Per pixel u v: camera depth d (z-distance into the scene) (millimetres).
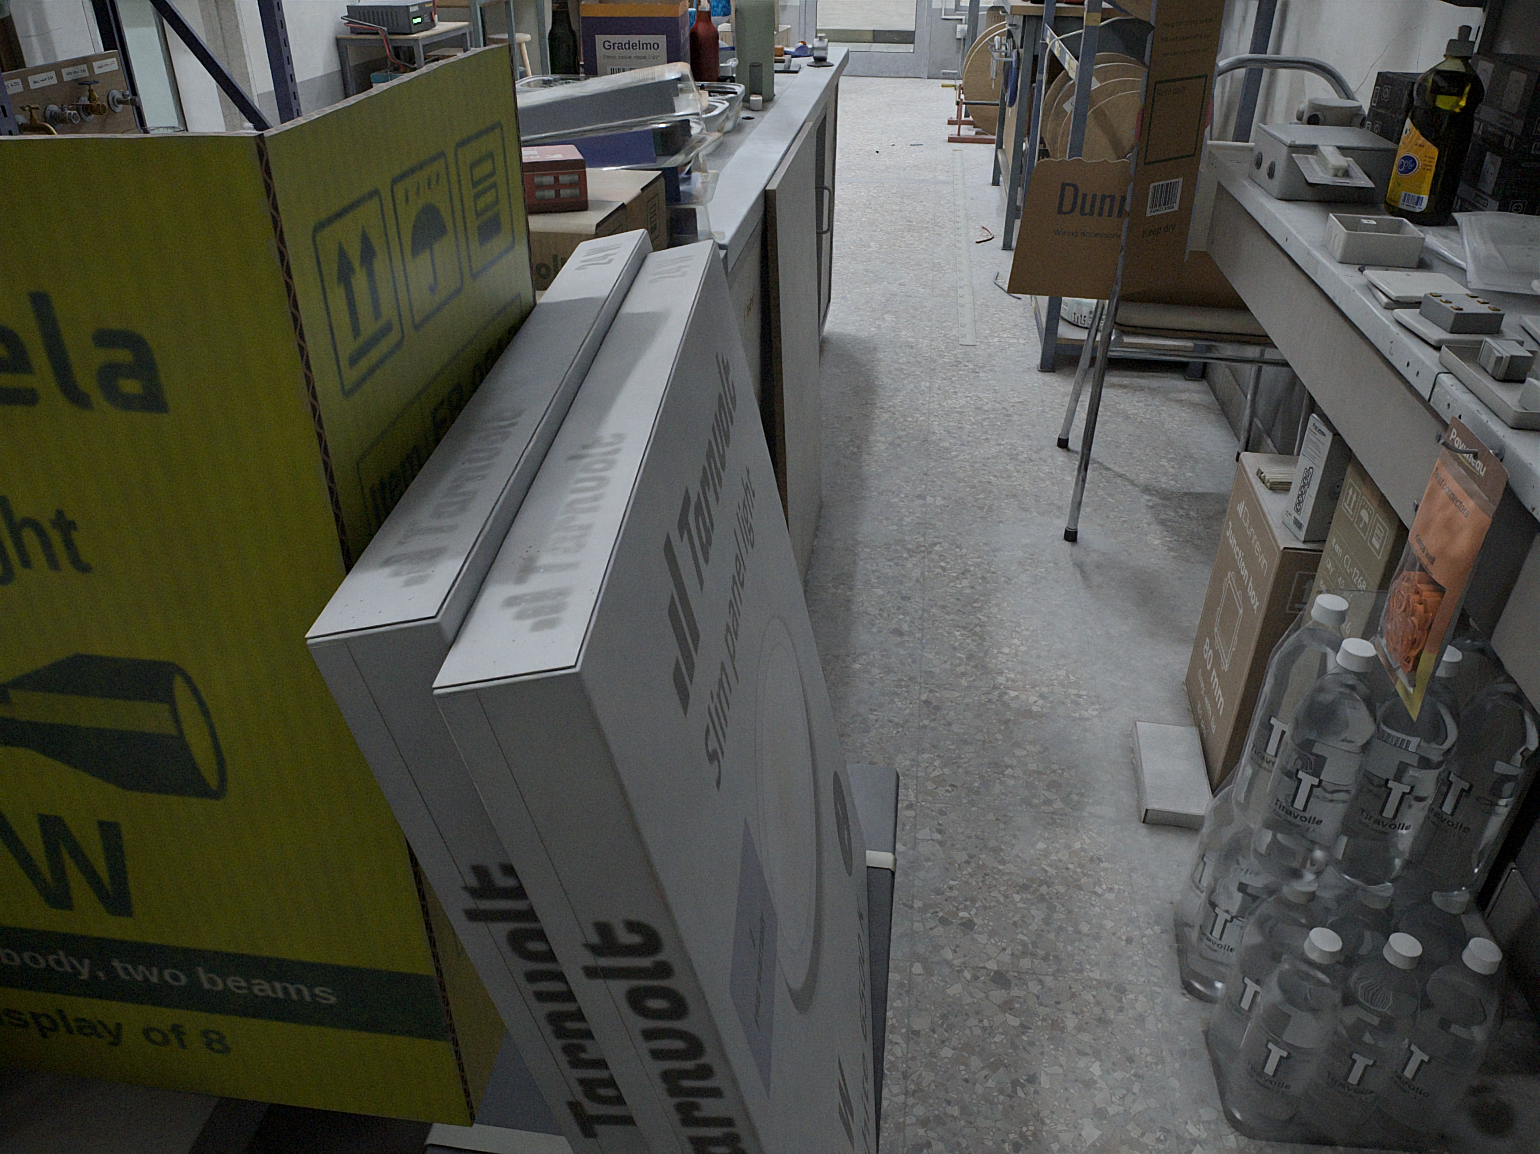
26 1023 393
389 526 266
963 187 5178
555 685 211
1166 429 2867
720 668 333
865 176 5371
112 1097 400
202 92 5044
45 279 244
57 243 239
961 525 2428
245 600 283
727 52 2786
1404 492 1061
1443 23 1822
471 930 269
